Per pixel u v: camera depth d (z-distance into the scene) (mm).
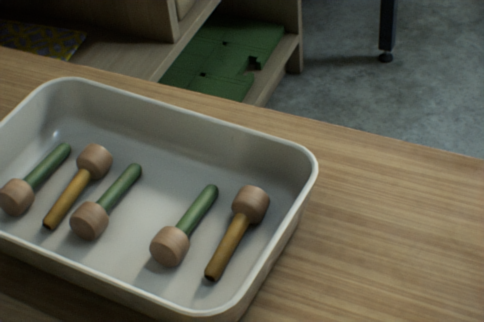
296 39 1570
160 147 434
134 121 438
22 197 401
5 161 427
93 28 1144
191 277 372
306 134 440
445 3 1779
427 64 1633
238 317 348
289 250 383
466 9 1757
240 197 384
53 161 425
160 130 432
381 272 369
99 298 373
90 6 1120
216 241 386
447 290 359
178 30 1101
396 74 1619
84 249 389
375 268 371
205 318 328
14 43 1127
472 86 1573
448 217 389
